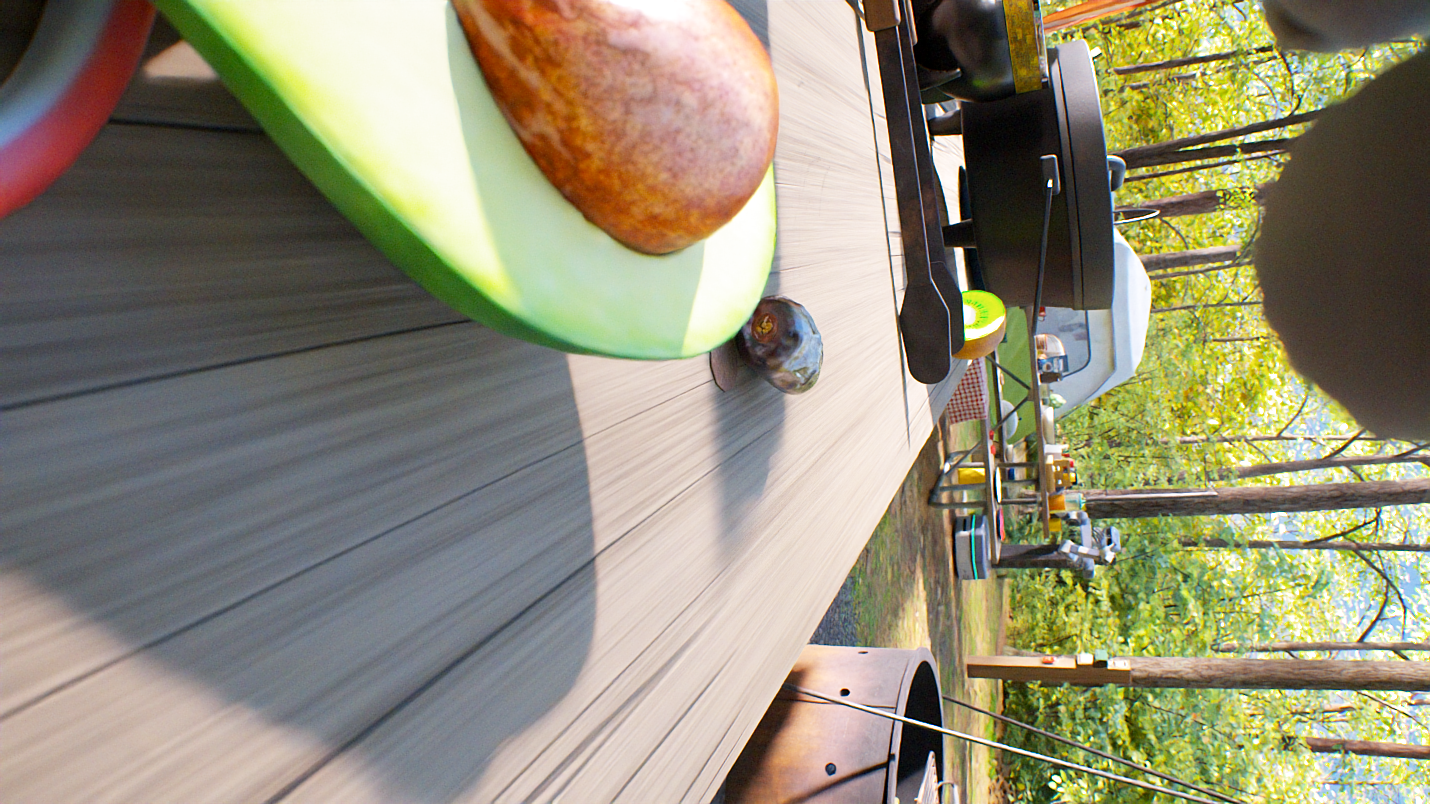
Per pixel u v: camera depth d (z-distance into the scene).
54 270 0.067
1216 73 35.832
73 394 0.068
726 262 0.122
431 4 0.074
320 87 0.064
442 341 0.115
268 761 0.083
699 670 0.184
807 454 0.271
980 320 0.527
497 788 0.117
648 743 0.160
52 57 0.060
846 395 0.325
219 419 0.082
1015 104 0.542
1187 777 9.038
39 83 0.058
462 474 0.117
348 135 0.067
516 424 0.130
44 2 0.067
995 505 4.610
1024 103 0.538
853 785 1.773
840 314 0.326
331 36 0.065
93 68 0.062
